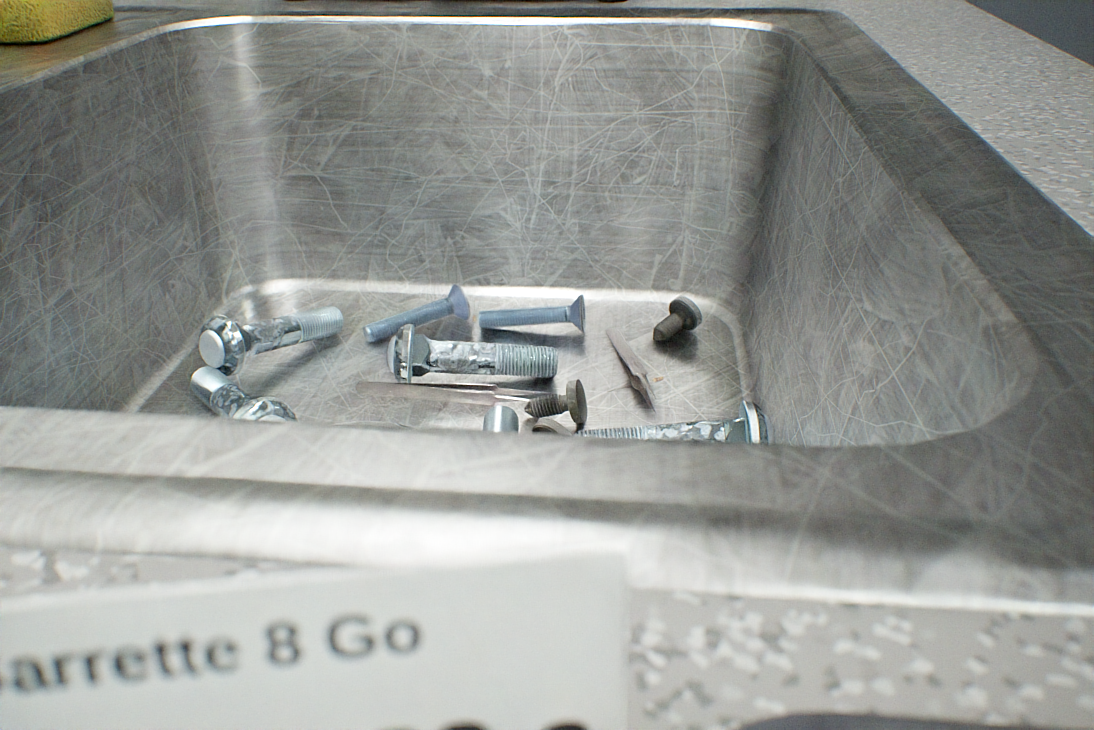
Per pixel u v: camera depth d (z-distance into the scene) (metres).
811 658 0.129
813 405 0.388
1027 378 0.193
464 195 0.634
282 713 0.091
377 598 0.088
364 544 0.146
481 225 0.641
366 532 0.148
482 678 0.092
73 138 0.483
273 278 0.666
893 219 0.305
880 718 0.117
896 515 0.152
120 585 0.143
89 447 0.172
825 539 0.144
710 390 0.538
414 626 0.089
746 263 0.599
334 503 0.154
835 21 0.553
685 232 0.626
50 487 0.158
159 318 0.563
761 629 0.134
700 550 0.143
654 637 0.133
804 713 0.118
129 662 0.087
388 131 0.622
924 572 0.139
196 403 0.531
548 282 0.652
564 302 0.642
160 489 0.157
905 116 0.369
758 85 0.569
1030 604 0.136
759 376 0.522
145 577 0.145
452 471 0.164
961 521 0.150
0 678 0.086
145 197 0.550
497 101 0.607
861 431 0.316
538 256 0.645
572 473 0.163
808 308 0.416
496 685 0.093
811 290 0.414
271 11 0.619
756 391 0.525
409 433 0.175
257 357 0.578
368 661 0.090
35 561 0.148
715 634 0.133
